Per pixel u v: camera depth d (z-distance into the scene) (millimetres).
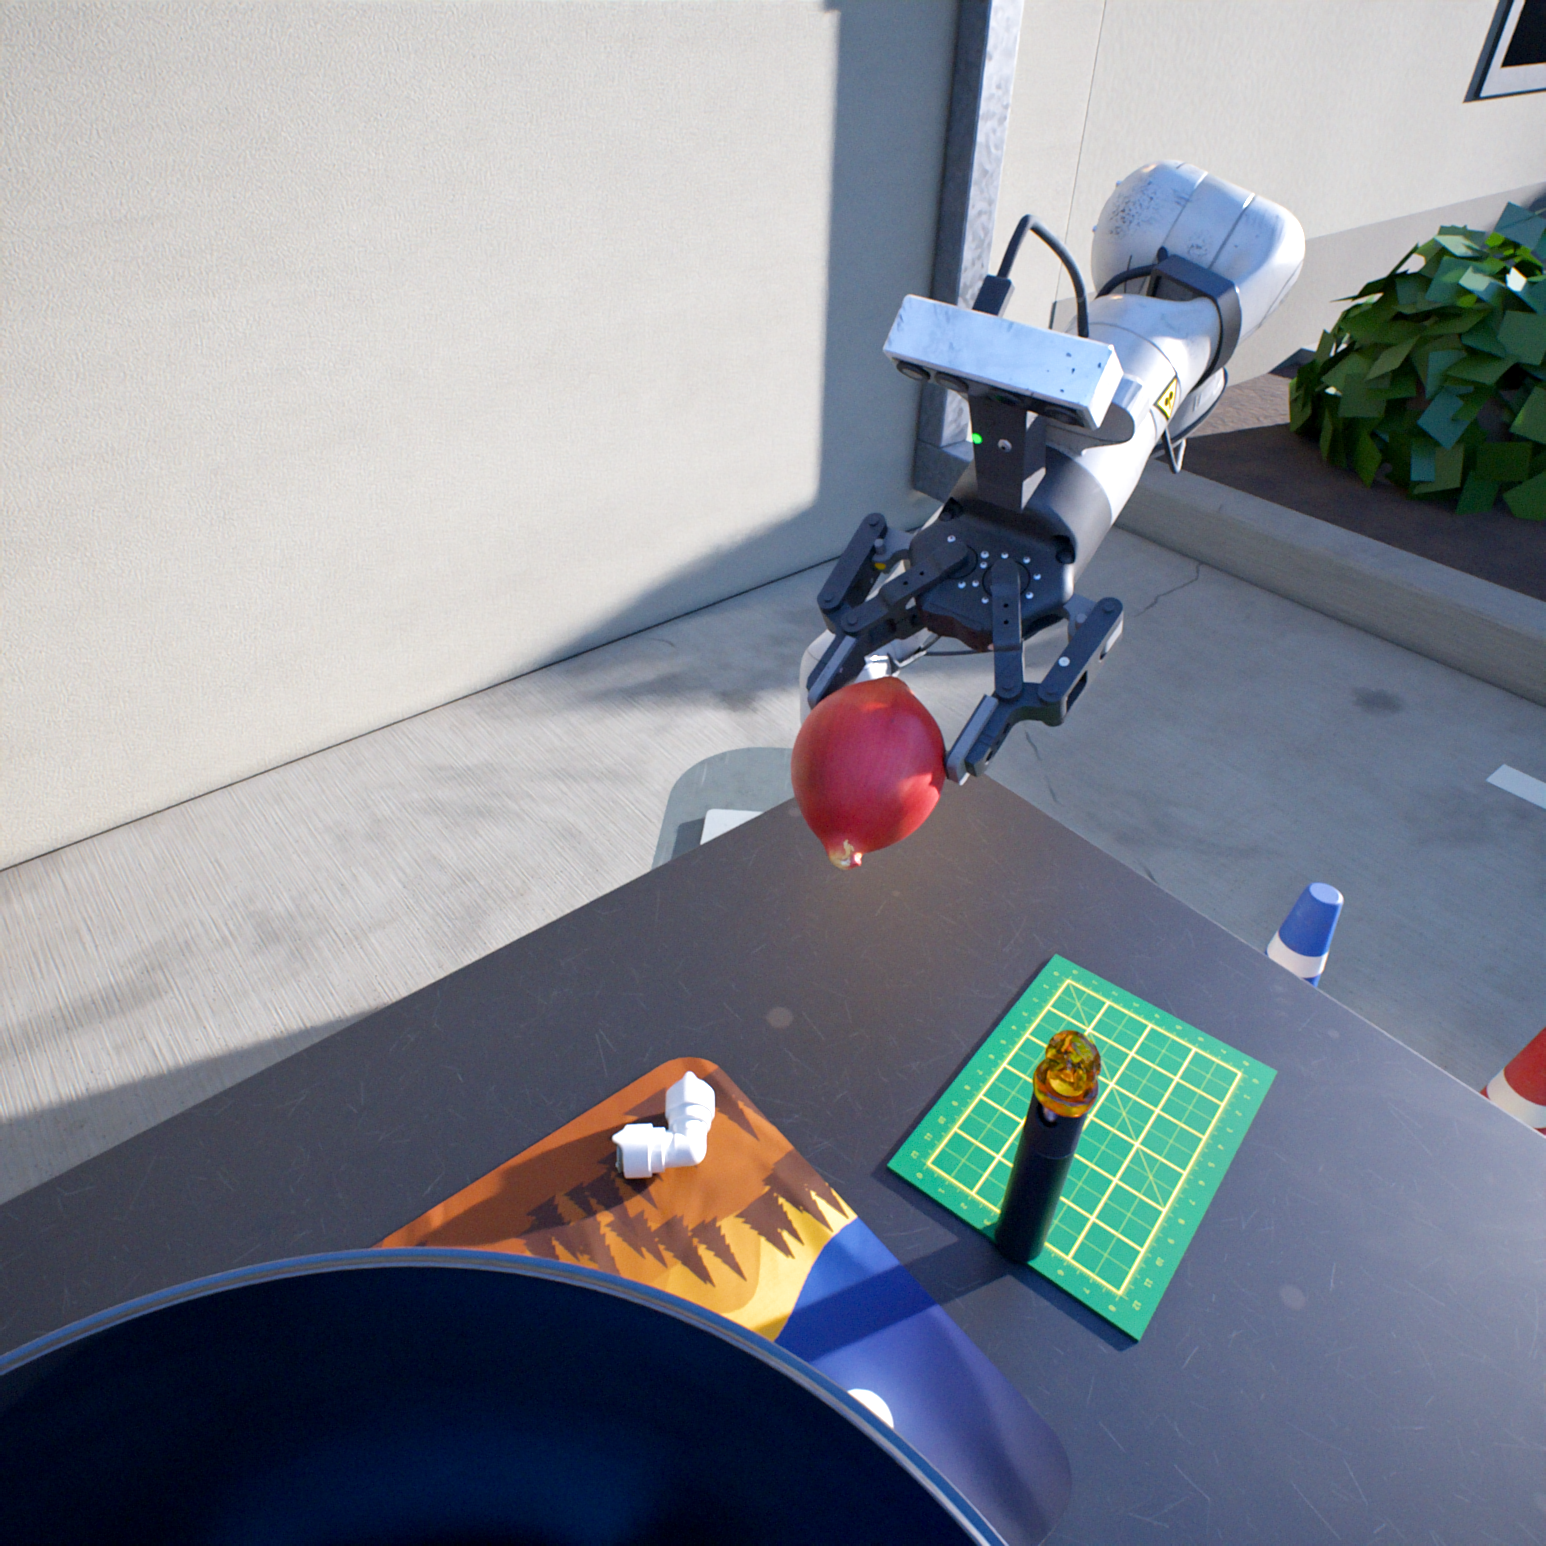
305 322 1627
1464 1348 464
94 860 1756
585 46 1691
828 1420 232
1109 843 1832
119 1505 261
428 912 1676
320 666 1920
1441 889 1756
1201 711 2153
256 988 1550
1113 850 1818
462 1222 499
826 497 2537
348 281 1638
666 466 2193
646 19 1731
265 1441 272
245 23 1405
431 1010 600
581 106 1732
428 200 1654
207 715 1831
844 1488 240
